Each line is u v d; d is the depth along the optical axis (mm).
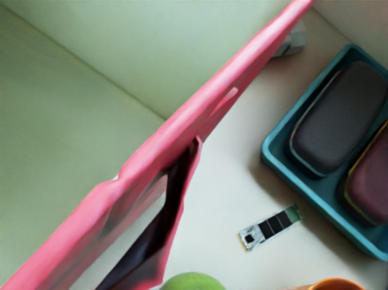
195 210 401
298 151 420
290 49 481
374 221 418
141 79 326
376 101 463
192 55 261
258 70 196
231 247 397
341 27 577
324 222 438
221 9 220
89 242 133
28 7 362
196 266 381
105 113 348
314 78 512
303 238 423
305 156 418
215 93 118
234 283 385
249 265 396
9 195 317
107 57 334
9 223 307
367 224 429
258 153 447
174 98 312
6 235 302
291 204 433
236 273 389
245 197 422
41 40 377
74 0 306
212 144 435
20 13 381
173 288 320
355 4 542
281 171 413
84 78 362
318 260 419
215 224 401
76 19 323
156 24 262
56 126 344
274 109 476
